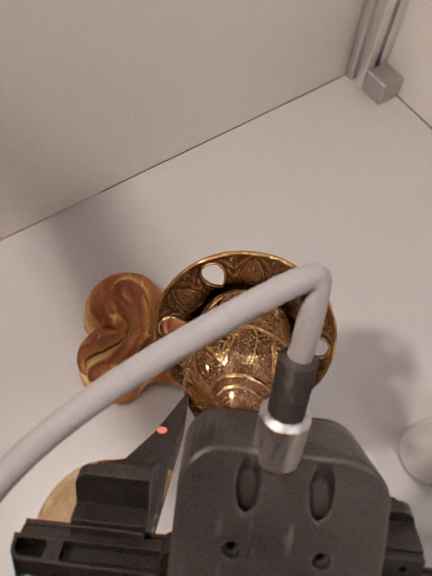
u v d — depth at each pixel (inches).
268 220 24.75
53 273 23.91
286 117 27.75
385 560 6.56
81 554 7.03
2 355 22.14
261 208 25.09
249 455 3.95
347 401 20.61
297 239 24.19
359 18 25.62
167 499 19.22
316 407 20.55
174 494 19.29
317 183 25.64
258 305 3.00
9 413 20.97
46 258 24.30
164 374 20.27
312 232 24.33
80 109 20.85
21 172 21.98
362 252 23.72
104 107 21.45
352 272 23.26
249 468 4.03
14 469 2.82
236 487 4.05
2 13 16.05
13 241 24.82
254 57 23.85
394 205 24.84
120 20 18.47
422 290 22.71
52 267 24.06
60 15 17.11
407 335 21.78
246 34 22.37
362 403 20.54
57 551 6.89
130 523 7.02
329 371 21.20
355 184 25.51
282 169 26.14
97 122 21.94
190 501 3.99
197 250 24.15
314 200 25.17
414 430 18.31
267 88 26.28
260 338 9.94
